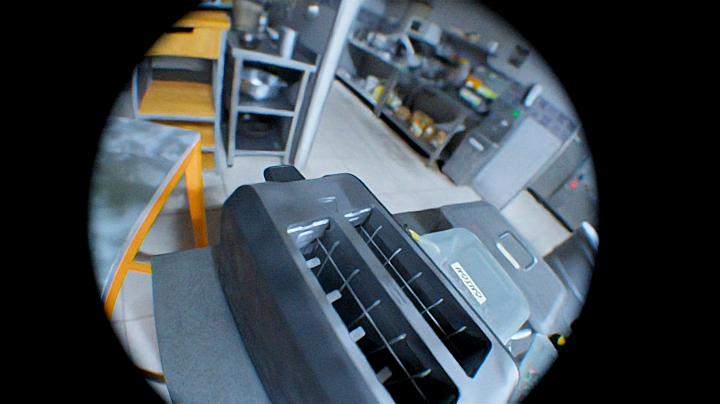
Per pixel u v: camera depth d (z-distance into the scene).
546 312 0.368
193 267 0.277
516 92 2.555
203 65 2.933
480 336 0.152
